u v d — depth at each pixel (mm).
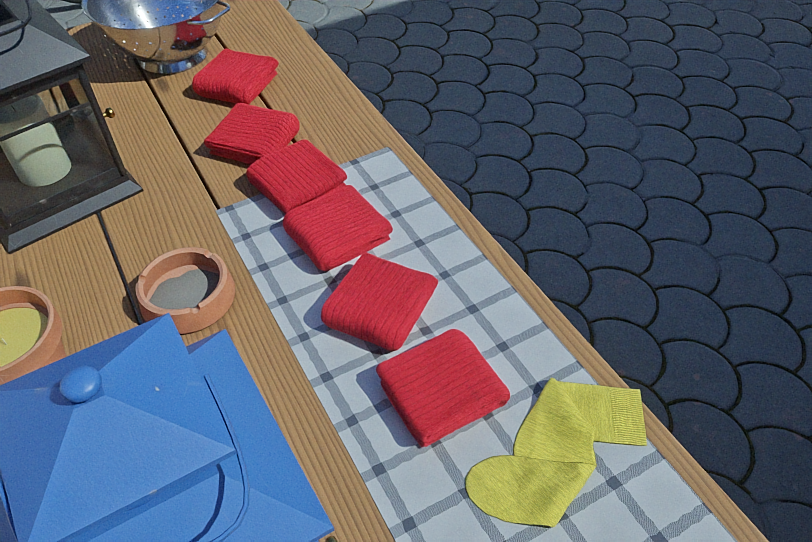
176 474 382
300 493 449
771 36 2578
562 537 638
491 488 669
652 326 1727
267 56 1125
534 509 648
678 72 2443
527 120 2286
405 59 2544
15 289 729
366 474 685
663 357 1666
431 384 712
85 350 438
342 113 1075
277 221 921
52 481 367
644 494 664
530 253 1898
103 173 928
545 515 642
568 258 1883
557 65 2491
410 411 694
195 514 417
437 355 730
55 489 366
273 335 800
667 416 1563
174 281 847
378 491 673
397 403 706
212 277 850
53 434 378
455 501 664
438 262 866
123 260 884
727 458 1493
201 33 1102
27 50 791
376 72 2494
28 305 742
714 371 1637
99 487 372
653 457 688
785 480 1458
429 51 2575
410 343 786
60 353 733
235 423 467
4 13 804
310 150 962
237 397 490
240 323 813
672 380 1623
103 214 941
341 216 876
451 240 890
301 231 859
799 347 1674
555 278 1837
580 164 2135
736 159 2130
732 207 1994
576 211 2003
